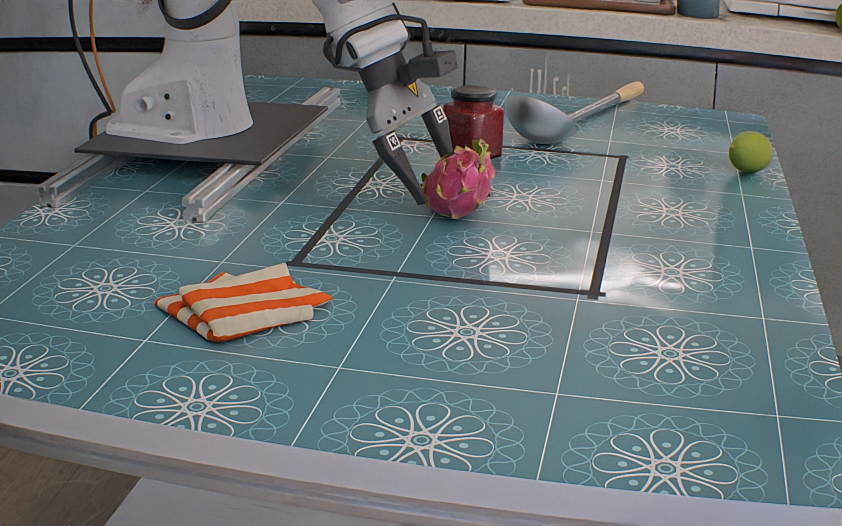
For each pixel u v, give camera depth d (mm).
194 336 995
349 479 827
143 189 1381
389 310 1058
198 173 1444
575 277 1140
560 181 1435
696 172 1490
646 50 2008
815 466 800
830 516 750
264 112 1604
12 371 916
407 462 810
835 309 2096
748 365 959
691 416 876
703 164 1527
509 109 1559
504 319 1044
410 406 888
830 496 761
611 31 1946
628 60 1981
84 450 902
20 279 1105
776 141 1986
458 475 803
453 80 2060
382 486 823
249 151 1418
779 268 1173
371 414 875
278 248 1200
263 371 937
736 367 956
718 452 823
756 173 1496
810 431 850
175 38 1437
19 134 2169
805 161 1990
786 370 950
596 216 1314
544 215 1313
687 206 1357
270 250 1194
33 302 1052
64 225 1257
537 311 1062
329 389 911
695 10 1931
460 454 822
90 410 862
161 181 1412
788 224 1306
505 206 1340
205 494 1585
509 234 1252
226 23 1443
